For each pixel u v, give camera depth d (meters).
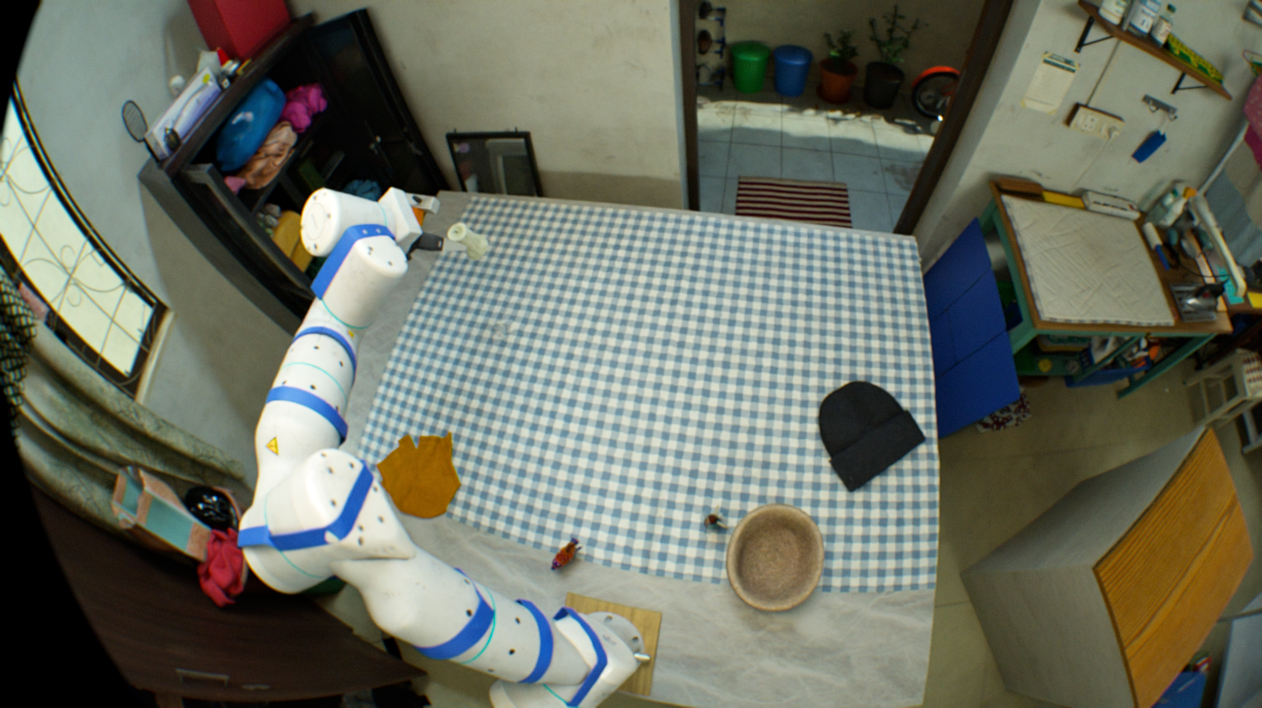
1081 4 0.844
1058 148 1.278
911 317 1.185
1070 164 1.320
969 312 1.521
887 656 0.687
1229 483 0.699
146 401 0.541
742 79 2.867
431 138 1.523
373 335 1.102
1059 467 1.531
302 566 0.207
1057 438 1.611
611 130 1.465
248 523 0.203
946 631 1.185
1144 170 1.249
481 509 0.861
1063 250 1.225
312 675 0.505
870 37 2.740
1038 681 0.811
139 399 0.520
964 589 1.279
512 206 1.397
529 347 1.113
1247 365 1.245
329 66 1.205
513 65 1.259
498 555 0.803
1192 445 0.829
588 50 1.215
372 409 0.971
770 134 2.705
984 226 1.524
